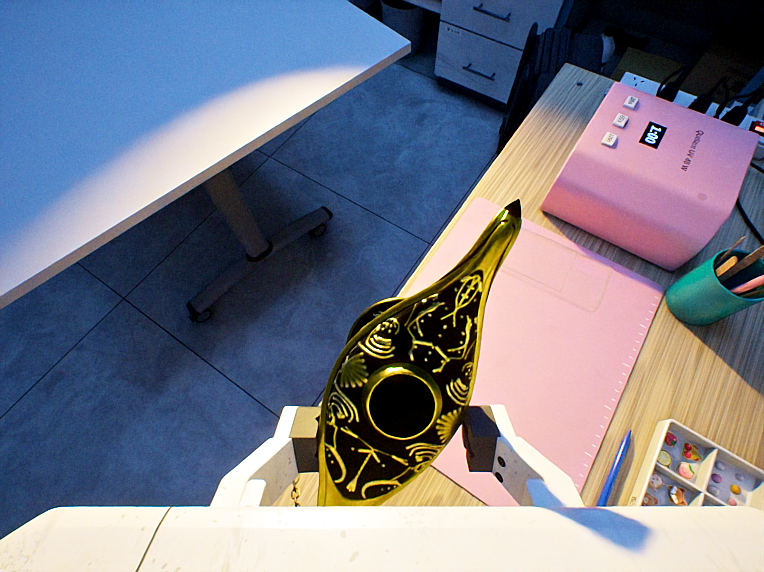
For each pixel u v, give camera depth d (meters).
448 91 1.802
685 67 0.583
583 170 0.515
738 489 0.417
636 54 1.427
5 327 1.353
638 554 0.087
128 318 1.356
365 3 1.963
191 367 1.276
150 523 0.097
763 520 0.093
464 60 1.603
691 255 0.496
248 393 1.236
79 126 0.705
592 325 0.507
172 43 0.801
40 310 1.378
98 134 0.695
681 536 0.090
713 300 0.452
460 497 0.428
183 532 0.094
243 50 0.786
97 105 0.727
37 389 1.258
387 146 1.667
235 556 0.089
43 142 0.690
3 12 0.862
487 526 0.094
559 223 0.577
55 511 0.101
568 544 0.090
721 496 0.420
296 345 1.300
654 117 0.534
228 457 1.157
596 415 0.460
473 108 1.751
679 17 1.581
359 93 1.811
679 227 0.486
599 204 0.518
